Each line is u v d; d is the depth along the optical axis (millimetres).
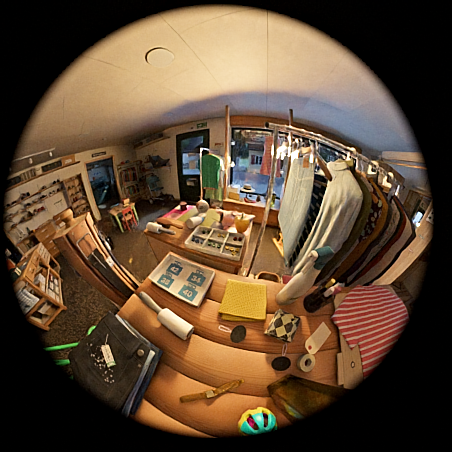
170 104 1095
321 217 466
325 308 203
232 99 1093
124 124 1218
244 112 1565
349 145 950
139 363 62
